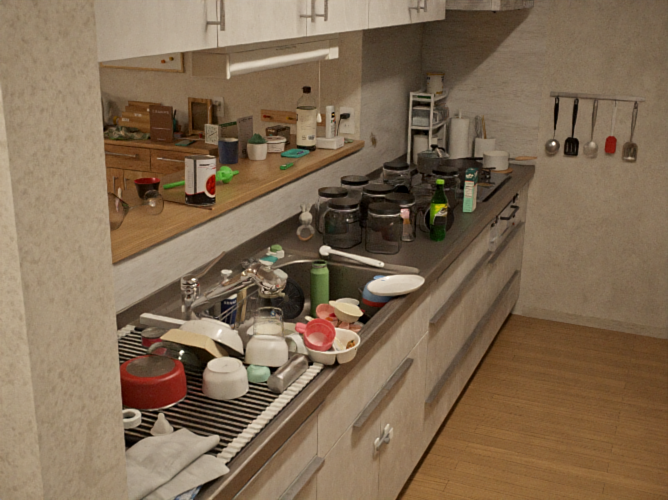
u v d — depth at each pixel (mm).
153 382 1832
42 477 764
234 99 5036
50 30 698
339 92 3790
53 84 710
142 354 2125
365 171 3937
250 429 1779
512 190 3922
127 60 5249
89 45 745
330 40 2624
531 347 4276
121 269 2282
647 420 3576
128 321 2327
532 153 4419
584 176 4349
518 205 4266
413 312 2728
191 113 5109
